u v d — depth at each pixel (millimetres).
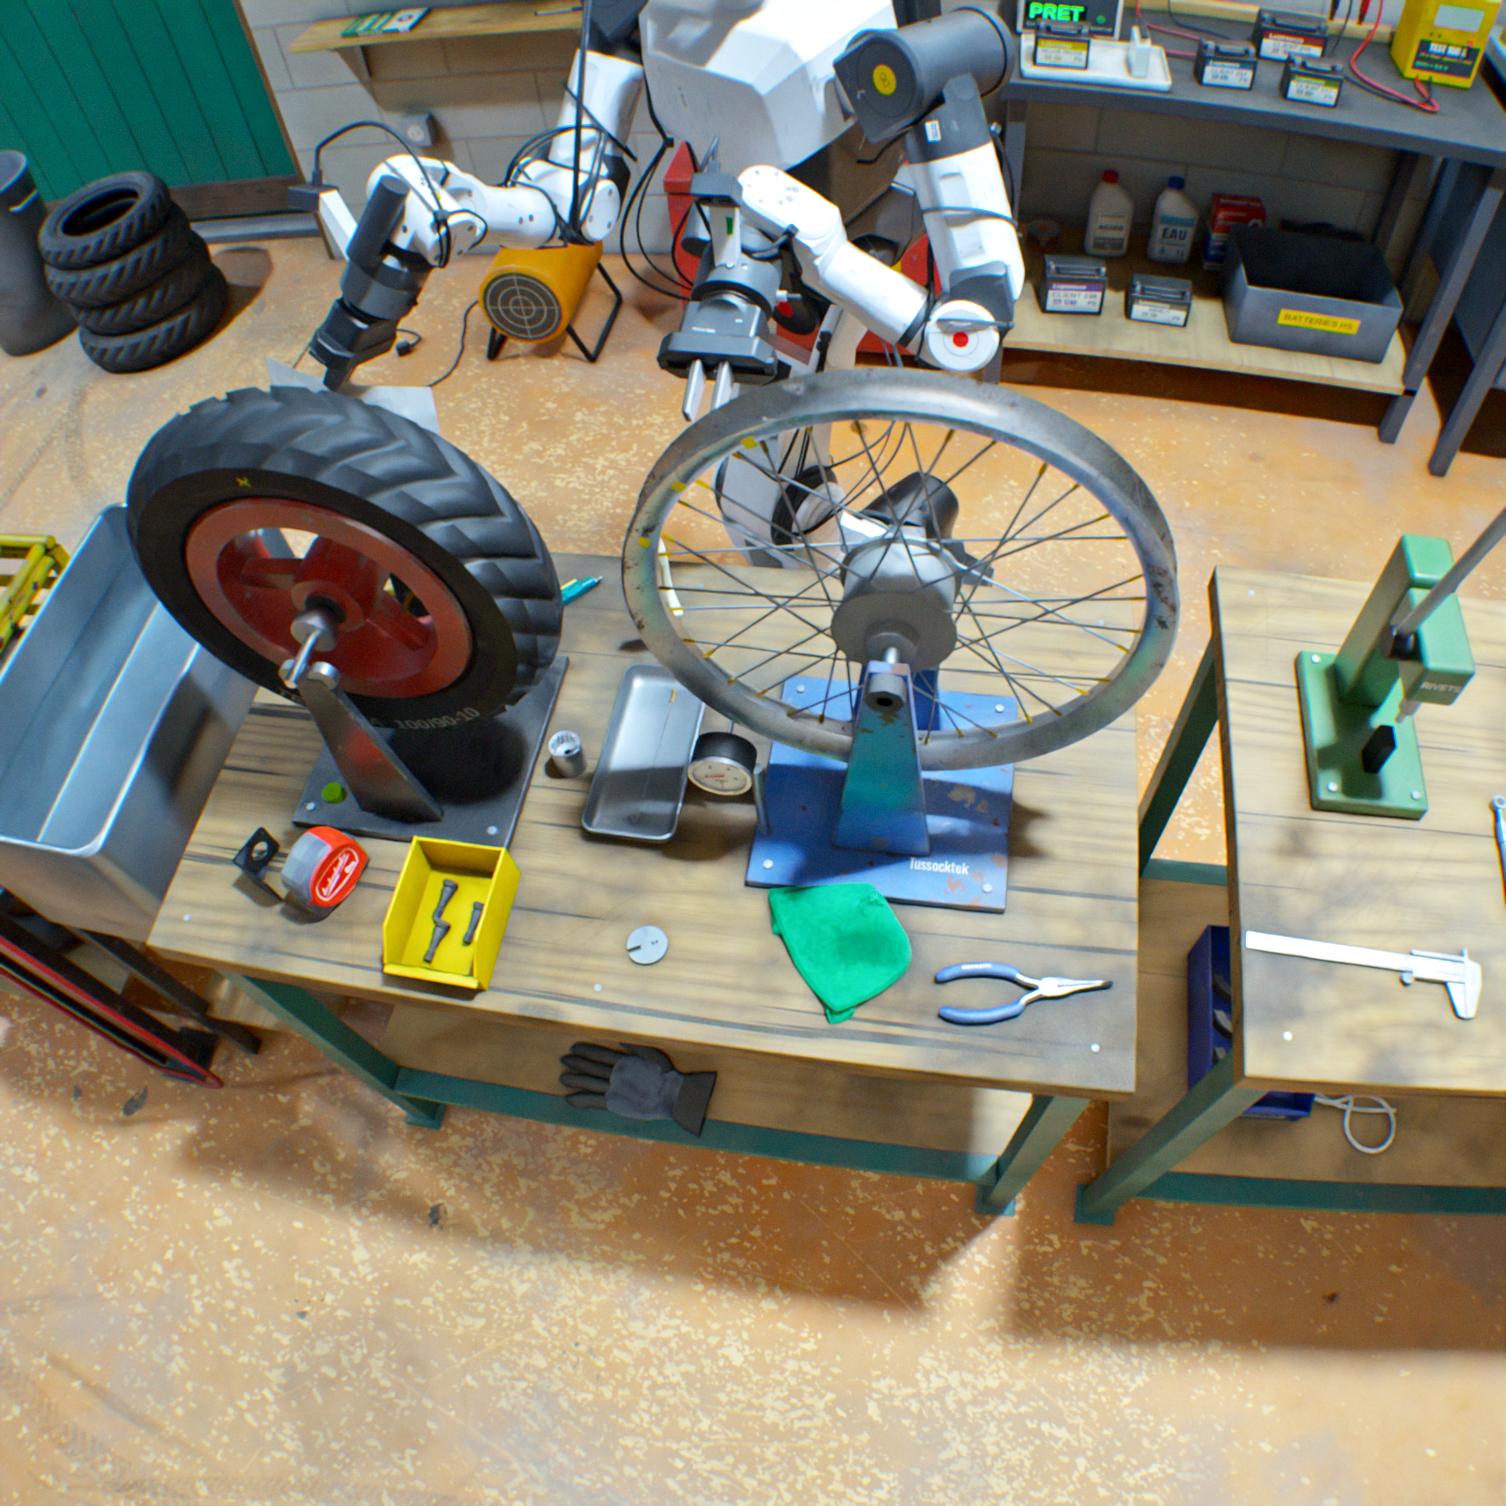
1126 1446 1451
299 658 921
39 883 1183
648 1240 1657
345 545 920
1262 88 1959
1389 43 2120
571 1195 1699
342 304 1114
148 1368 1533
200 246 2943
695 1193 1696
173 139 3126
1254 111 1909
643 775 1178
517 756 1187
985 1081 998
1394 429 2531
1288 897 985
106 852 1091
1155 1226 1631
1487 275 2241
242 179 3252
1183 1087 1557
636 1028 1028
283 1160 1733
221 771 1207
